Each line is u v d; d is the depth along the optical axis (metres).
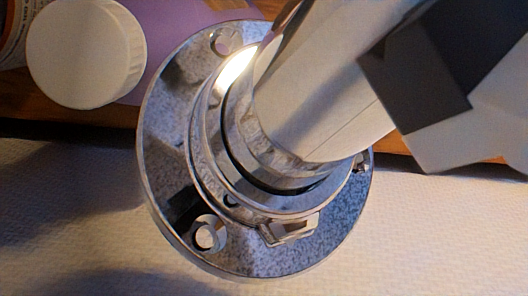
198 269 0.270
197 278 0.262
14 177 0.353
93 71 0.218
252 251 0.172
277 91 0.126
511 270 0.312
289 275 0.177
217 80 0.163
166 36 0.252
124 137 0.467
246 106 0.143
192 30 0.264
